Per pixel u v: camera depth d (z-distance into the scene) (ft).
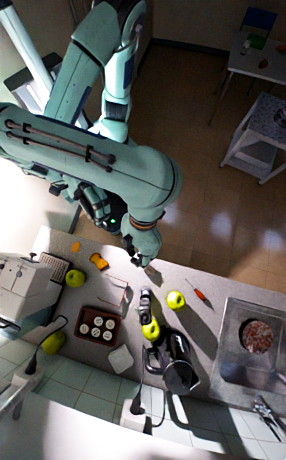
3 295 1.689
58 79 1.015
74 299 2.565
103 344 2.328
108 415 1.646
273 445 1.625
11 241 3.301
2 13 0.947
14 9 0.979
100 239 5.792
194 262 5.561
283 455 1.488
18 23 1.071
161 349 2.088
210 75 7.501
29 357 2.125
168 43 7.908
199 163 6.392
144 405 1.746
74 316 2.509
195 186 6.175
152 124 6.851
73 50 0.904
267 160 5.469
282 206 5.948
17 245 3.490
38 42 2.486
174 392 1.659
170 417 1.818
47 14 2.388
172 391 1.662
